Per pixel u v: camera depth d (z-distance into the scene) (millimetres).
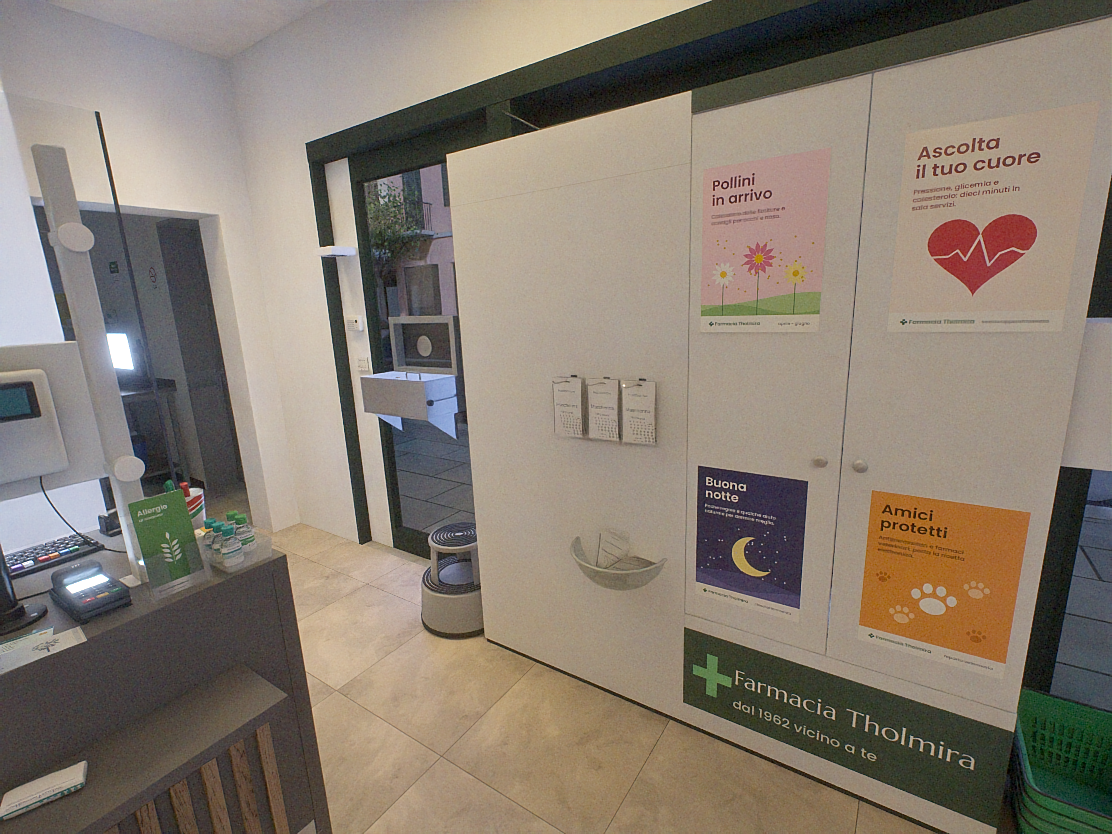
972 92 1131
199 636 1145
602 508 1894
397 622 2584
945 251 1209
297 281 3255
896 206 1244
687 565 1749
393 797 1665
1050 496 1195
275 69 2957
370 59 2543
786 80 1312
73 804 883
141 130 2881
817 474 1464
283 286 3352
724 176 1439
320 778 1429
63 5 2565
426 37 2332
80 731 988
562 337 1841
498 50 2144
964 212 1177
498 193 1867
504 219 1875
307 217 3069
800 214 1356
